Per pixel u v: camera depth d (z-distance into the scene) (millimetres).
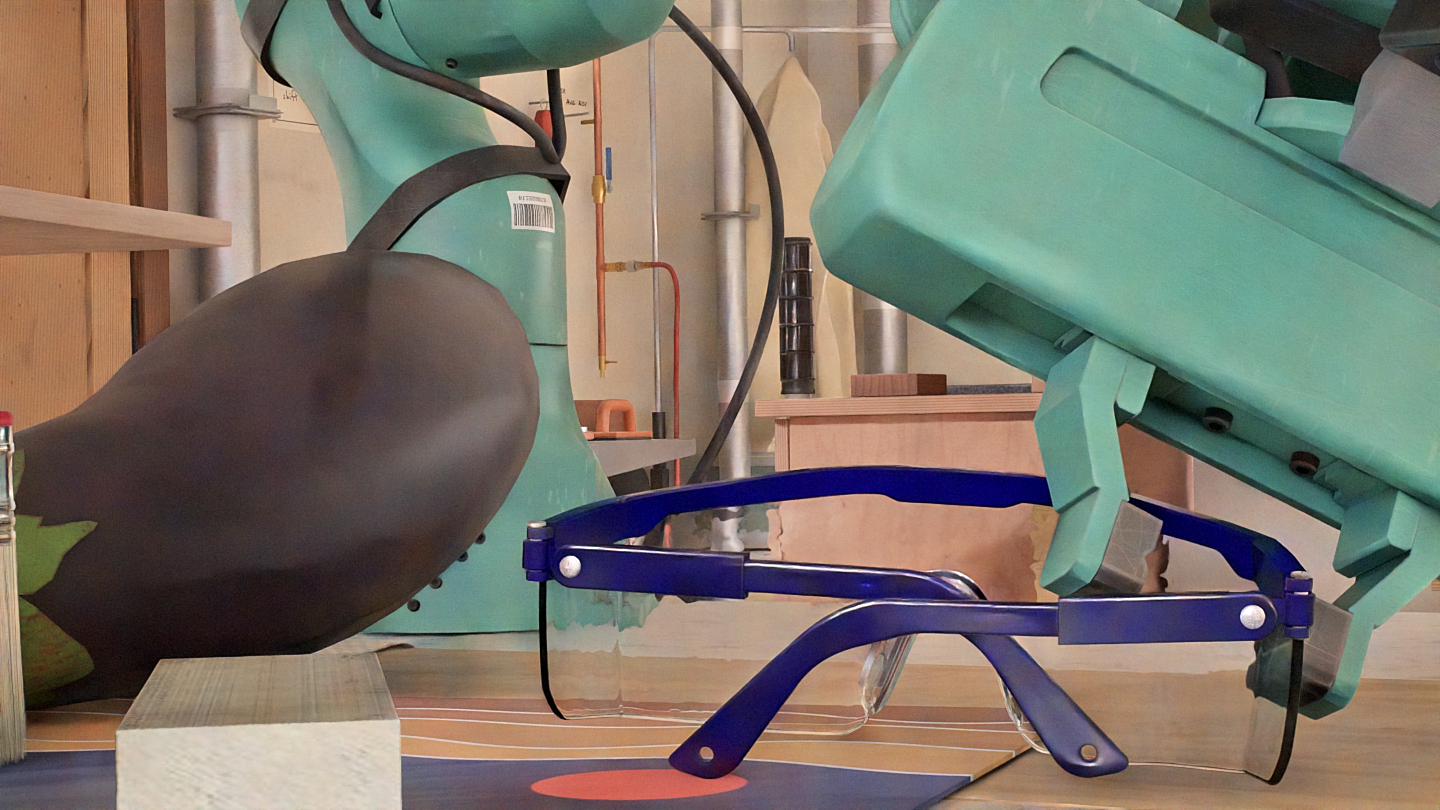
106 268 4053
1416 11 484
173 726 319
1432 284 530
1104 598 482
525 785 501
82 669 618
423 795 490
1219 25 544
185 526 636
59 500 614
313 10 1288
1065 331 521
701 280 5674
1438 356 521
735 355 5208
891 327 5786
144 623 629
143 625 629
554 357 1284
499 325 774
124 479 630
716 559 511
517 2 1232
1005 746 547
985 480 536
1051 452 511
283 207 4428
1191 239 511
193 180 4229
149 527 628
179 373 675
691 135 5649
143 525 627
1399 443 511
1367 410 510
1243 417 526
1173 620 479
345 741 321
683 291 5605
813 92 5477
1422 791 483
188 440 650
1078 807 474
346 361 697
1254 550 498
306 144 4486
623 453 4722
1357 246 527
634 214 5434
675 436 5150
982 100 505
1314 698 501
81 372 4016
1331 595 2928
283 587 661
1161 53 523
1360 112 515
